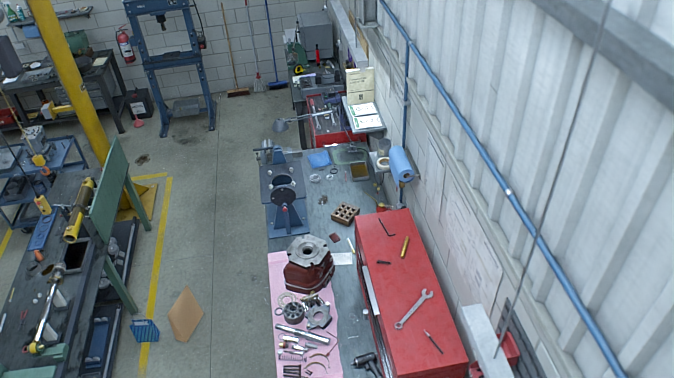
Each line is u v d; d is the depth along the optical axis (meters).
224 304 4.144
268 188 3.514
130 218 4.997
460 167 2.068
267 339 3.864
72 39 5.776
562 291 1.400
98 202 3.571
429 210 2.737
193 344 3.859
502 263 1.810
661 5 0.862
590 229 1.218
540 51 1.330
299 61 5.508
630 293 1.085
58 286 3.340
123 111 6.702
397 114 3.167
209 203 5.137
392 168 2.971
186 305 3.849
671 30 0.849
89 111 4.310
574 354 1.372
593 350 1.269
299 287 3.053
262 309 4.086
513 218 1.672
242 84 6.919
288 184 3.906
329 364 2.715
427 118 2.410
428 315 2.356
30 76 5.769
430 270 2.565
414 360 2.180
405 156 2.901
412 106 2.769
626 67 0.848
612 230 1.090
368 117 3.634
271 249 3.404
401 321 2.331
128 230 4.617
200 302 4.171
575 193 1.224
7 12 5.680
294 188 3.498
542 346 1.562
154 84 5.953
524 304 1.665
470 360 2.358
